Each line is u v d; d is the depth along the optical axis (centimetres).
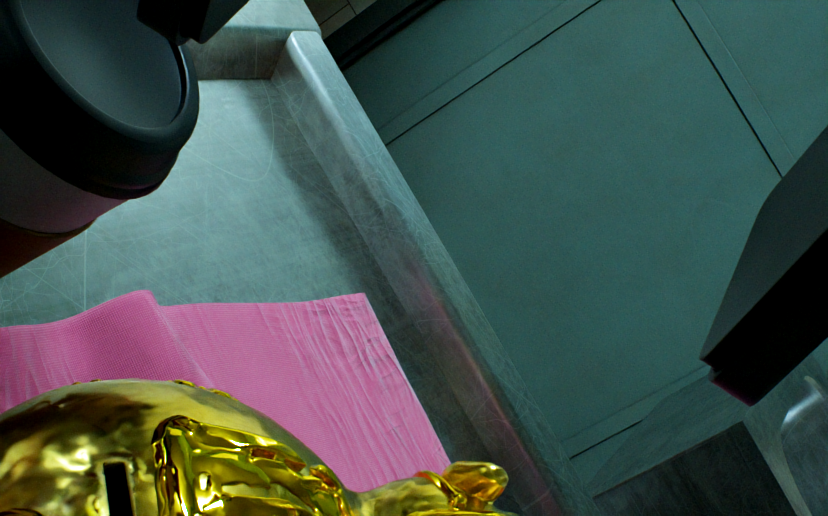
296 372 47.7
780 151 194.9
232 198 50.6
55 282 39.1
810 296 11.8
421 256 57.6
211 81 54.1
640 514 102.6
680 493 101.1
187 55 29.5
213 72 53.9
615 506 103.4
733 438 98.8
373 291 56.3
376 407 51.2
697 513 100.8
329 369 49.7
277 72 58.7
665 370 207.4
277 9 58.3
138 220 44.5
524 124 210.5
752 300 12.6
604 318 210.0
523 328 215.7
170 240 45.5
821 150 13.6
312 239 54.2
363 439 49.0
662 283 205.5
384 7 212.8
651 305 206.7
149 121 27.4
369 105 220.5
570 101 207.0
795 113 193.6
